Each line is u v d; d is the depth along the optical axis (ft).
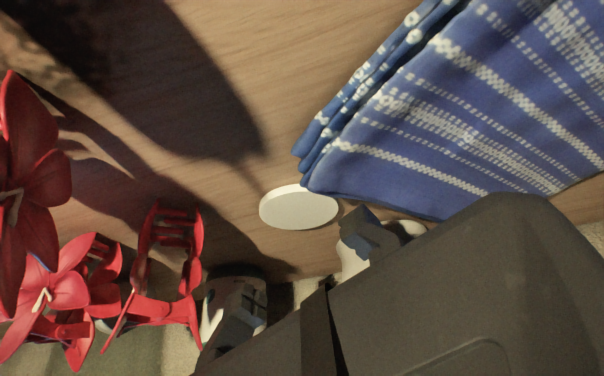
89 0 0.333
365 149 0.471
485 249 0.284
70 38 0.362
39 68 0.391
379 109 0.406
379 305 0.322
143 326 1.288
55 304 0.648
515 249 0.264
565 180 0.645
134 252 0.841
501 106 0.466
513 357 0.221
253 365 0.389
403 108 0.413
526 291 0.239
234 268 0.959
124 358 1.246
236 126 0.499
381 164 0.519
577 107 0.483
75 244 0.715
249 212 0.722
